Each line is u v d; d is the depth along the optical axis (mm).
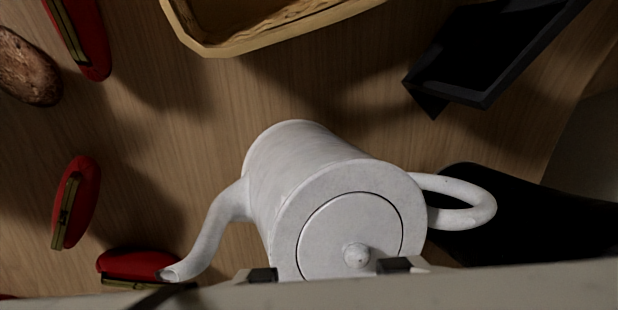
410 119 389
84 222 350
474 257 352
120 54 317
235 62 334
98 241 404
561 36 377
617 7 379
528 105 404
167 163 371
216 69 334
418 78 342
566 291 63
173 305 79
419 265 115
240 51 248
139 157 364
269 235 253
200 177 384
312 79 352
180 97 341
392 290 72
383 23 338
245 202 346
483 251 338
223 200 338
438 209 272
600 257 337
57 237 326
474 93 289
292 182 243
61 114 333
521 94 396
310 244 247
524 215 309
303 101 361
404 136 398
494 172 379
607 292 61
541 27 272
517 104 401
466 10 328
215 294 83
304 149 274
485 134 412
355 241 251
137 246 415
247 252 442
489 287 68
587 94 708
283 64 341
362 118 380
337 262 259
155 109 343
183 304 79
